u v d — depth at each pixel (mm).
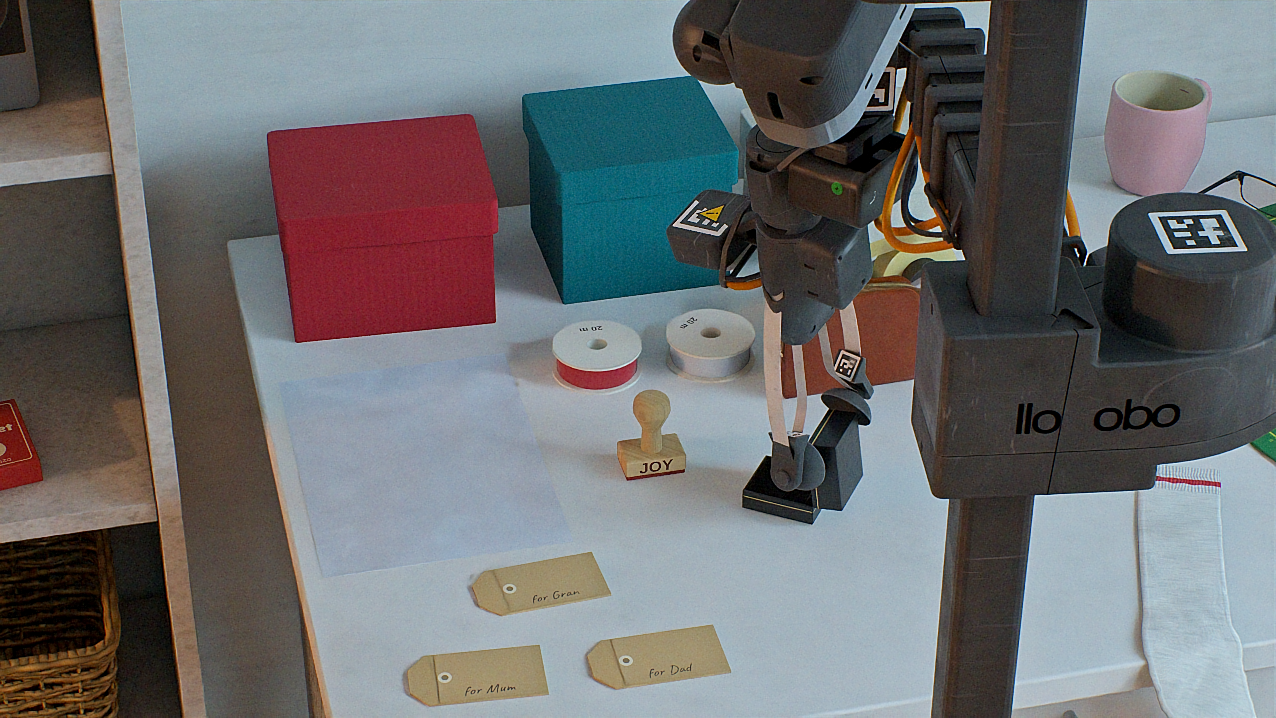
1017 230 1200
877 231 2116
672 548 1798
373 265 1995
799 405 1760
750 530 1815
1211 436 1261
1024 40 1146
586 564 1778
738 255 1698
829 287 1646
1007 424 1241
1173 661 1696
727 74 1303
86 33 1922
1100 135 2339
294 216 1959
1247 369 1247
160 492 1921
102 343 2119
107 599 2079
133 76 2078
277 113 2127
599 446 1902
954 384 1226
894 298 1924
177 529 1943
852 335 1785
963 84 1507
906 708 1665
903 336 1946
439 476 1870
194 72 2089
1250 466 1881
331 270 1991
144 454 1985
